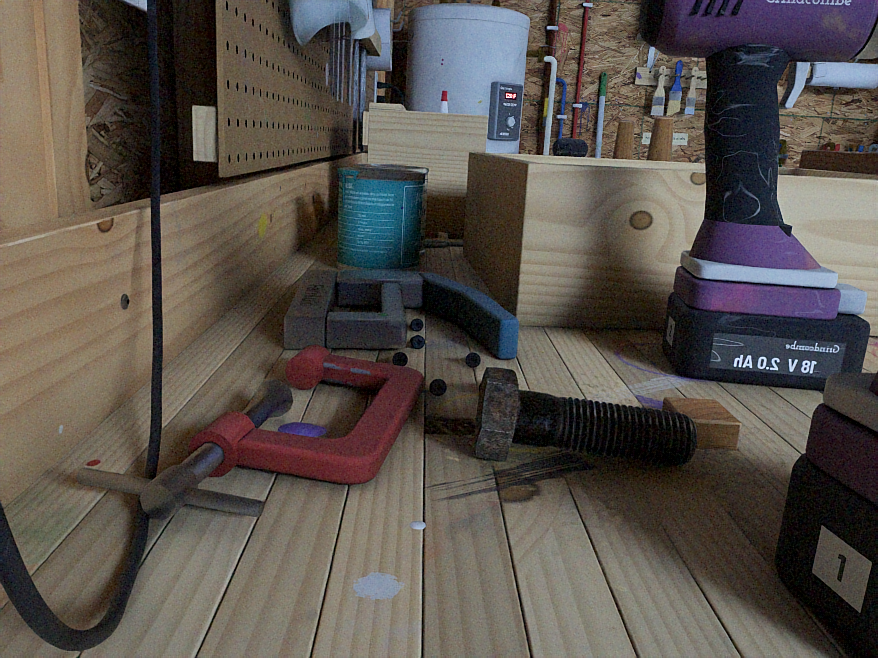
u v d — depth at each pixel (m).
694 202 0.541
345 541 0.249
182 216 0.433
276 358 0.443
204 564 0.231
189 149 0.884
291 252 0.804
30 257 0.267
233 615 0.208
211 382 0.395
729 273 0.432
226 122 0.505
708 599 0.229
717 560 0.251
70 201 0.337
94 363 0.325
